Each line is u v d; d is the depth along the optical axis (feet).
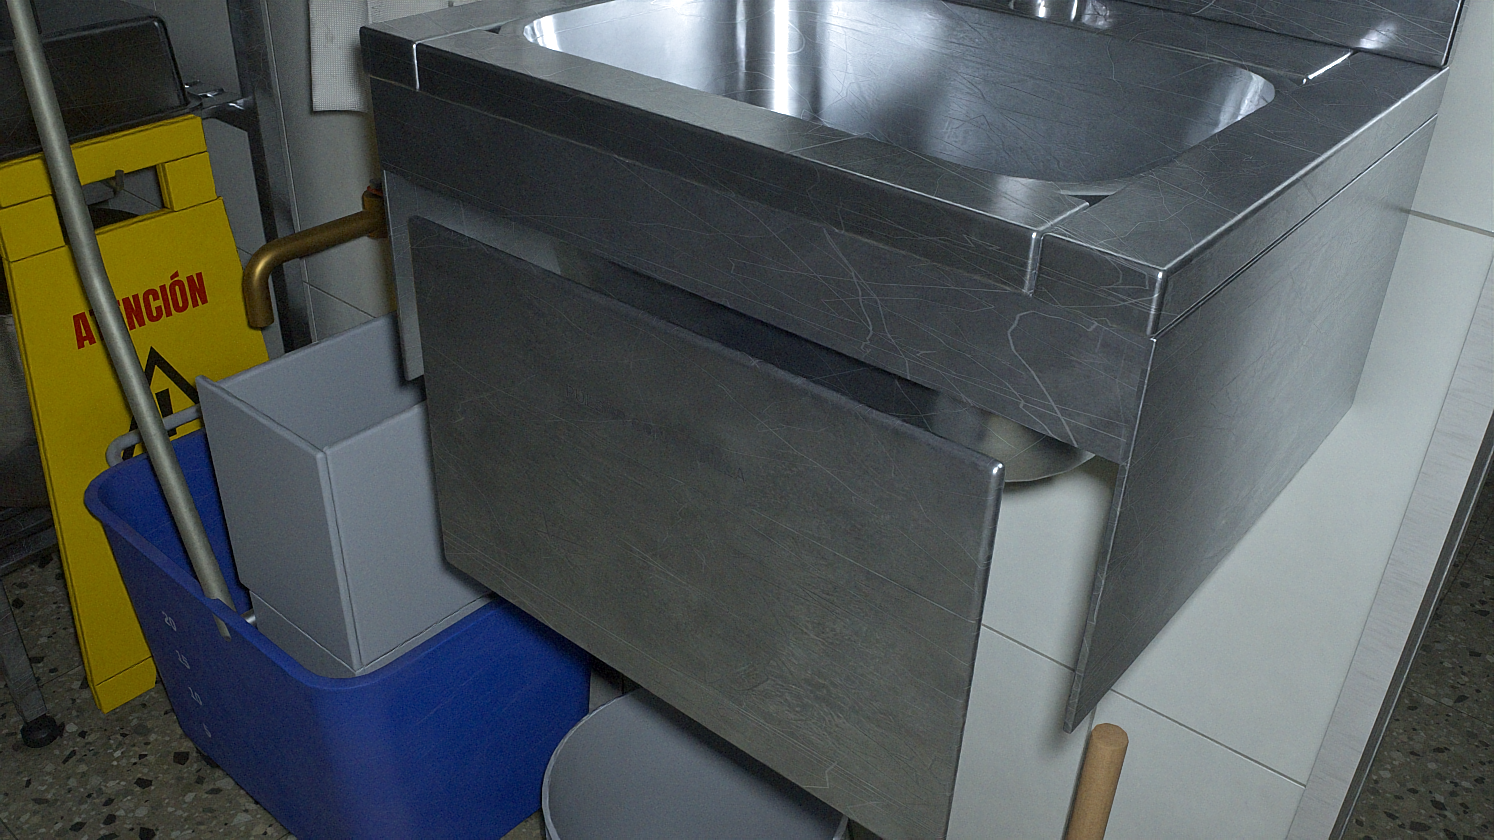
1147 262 1.318
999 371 1.498
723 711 2.034
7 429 4.468
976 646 1.636
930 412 1.768
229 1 4.169
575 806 3.647
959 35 2.317
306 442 2.915
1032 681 3.211
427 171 2.084
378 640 3.226
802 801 3.754
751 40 2.515
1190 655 2.866
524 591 2.292
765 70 2.543
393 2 3.234
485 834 3.895
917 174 1.517
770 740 1.983
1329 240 1.799
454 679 3.471
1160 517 1.607
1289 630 2.677
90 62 4.034
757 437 1.734
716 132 1.630
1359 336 2.219
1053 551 3.009
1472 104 2.071
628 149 1.739
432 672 3.386
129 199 5.608
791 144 1.595
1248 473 1.908
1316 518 2.540
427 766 3.532
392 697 3.299
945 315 1.518
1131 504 1.488
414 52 1.970
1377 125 1.791
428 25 2.046
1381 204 1.990
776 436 1.709
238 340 4.411
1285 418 1.976
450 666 3.435
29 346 3.843
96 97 4.082
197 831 4.222
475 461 2.230
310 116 4.376
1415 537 2.413
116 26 4.077
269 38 4.357
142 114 4.222
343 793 3.452
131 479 4.001
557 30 2.166
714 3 2.442
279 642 3.466
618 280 2.081
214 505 4.269
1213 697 2.868
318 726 3.323
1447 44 2.018
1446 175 2.140
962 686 1.666
